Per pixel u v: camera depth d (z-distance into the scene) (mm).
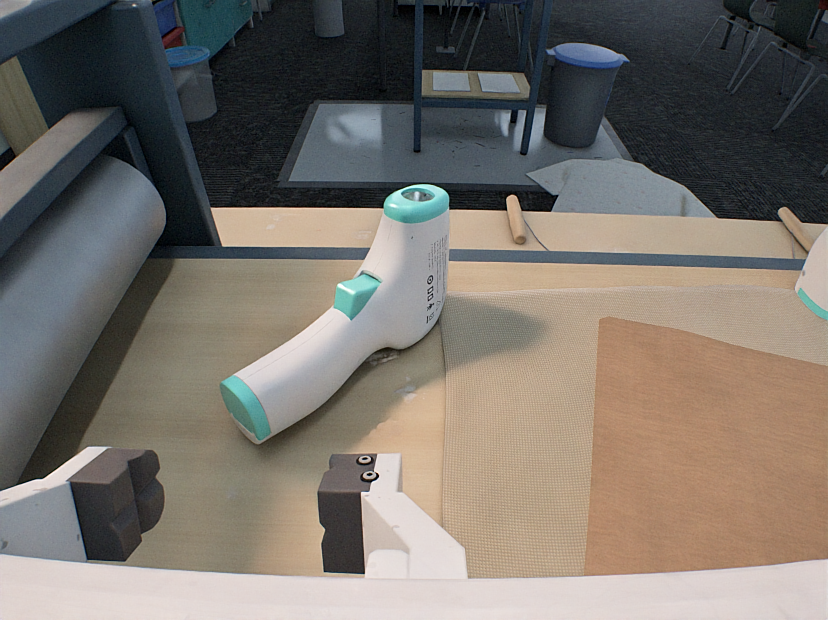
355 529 88
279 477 245
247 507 233
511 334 316
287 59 2966
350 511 87
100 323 269
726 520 225
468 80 2046
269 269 360
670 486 239
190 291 341
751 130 2395
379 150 2088
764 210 1841
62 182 258
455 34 3407
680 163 2089
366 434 264
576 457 255
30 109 1824
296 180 1901
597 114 2050
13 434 200
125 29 281
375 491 86
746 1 2542
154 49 291
